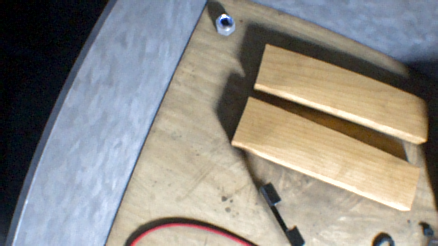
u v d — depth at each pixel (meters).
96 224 0.500
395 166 0.559
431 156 0.599
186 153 0.610
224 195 0.591
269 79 0.600
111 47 0.354
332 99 0.590
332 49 0.656
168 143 0.614
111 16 0.325
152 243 0.572
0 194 1.073
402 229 0.566
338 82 0.598
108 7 0.323
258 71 0.606
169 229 0.578
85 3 1.268
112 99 0.411
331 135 0.575
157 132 0.619
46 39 1.233
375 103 0.588
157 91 0.591
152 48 0.485
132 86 0.463
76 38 1.228
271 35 0.663
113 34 0.347
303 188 0.592
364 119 0.583
